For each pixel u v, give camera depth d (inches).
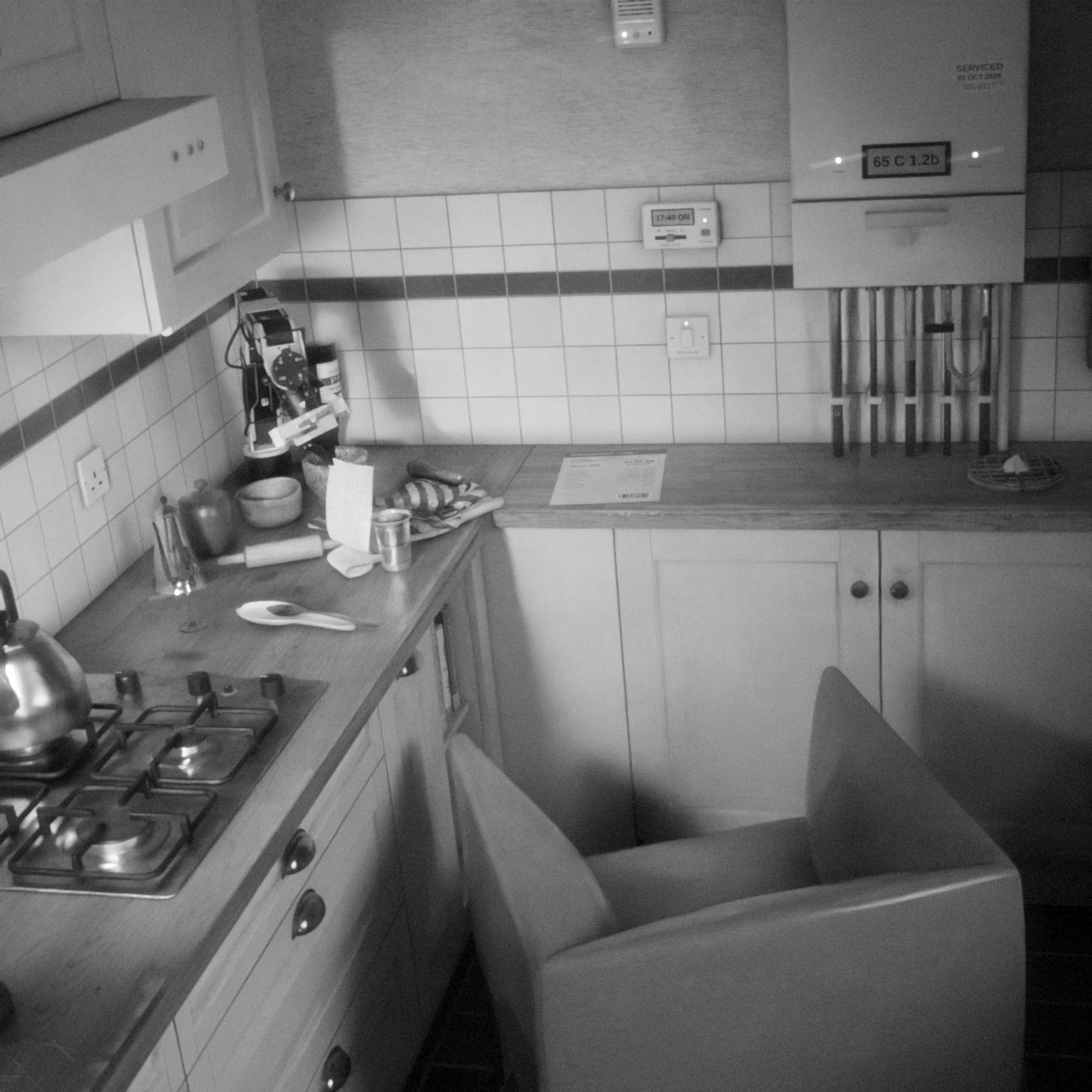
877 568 125.83
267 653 108.77
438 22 130.47
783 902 91.60
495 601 133.72
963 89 113.22
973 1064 96.36
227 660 108.28
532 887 94.76
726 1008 90.96
